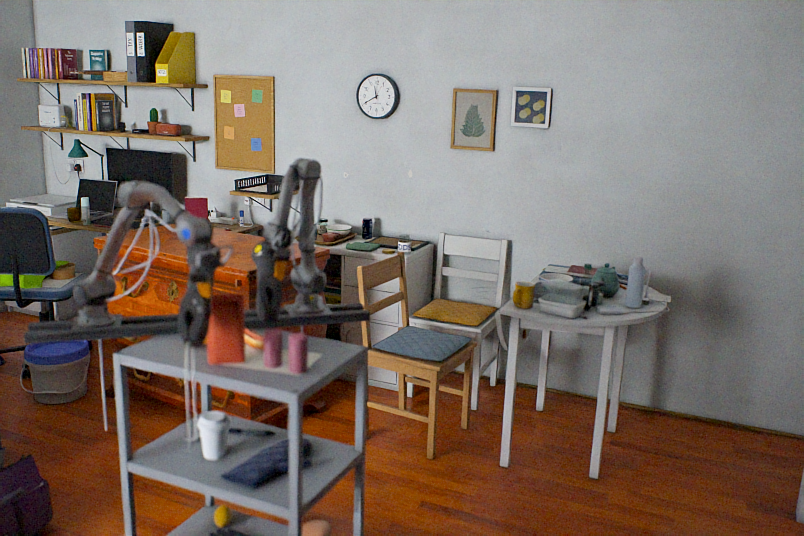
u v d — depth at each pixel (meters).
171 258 3.408
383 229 4.377
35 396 3.797
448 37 3.983
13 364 4.263
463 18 3.929
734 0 3.410
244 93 4.553
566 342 4.075
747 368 3.725
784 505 3.076
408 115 4.166
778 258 3.563
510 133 3.958
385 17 4.100
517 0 3.799
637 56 3.628
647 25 3.580
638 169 3.737
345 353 2.147
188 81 4.622
